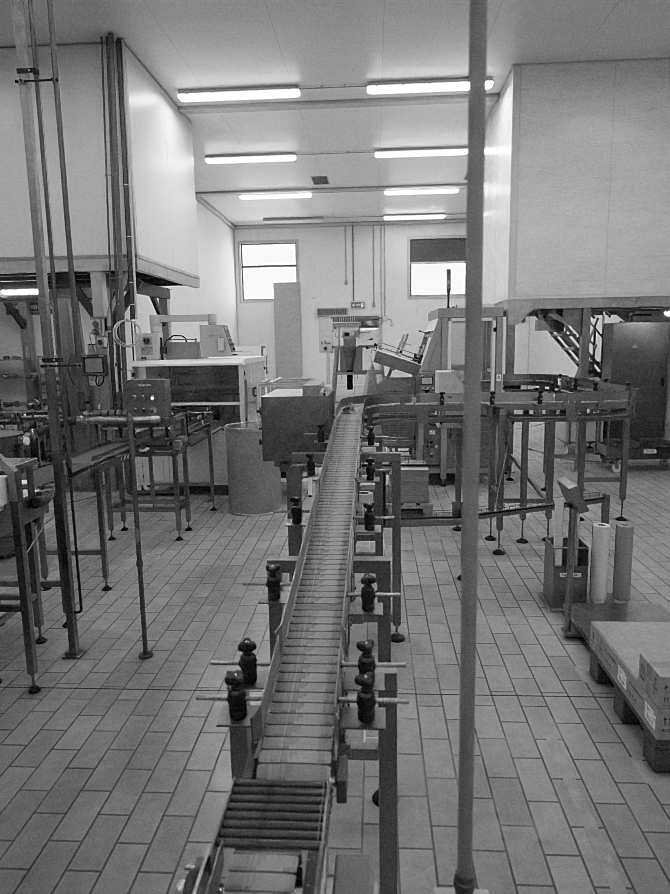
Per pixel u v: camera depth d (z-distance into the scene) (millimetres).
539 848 2213
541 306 8061
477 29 873
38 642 3799
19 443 5318
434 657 3556
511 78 7810
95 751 2784
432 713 3024
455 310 7356
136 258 7249
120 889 2076
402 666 1562
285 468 4025
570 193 7840
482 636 3797
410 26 6681
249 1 6137
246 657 1571
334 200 14867
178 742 2837
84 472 4332
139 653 3661
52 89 7015
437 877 2101
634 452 8219
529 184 7852
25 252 7314
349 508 2698
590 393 5120
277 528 6074
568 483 3583
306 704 1494
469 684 1024
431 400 5213
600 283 7985
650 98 7619
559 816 2359
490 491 5506
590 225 7884
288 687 1556
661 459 8670
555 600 4138
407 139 10442
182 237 8975
